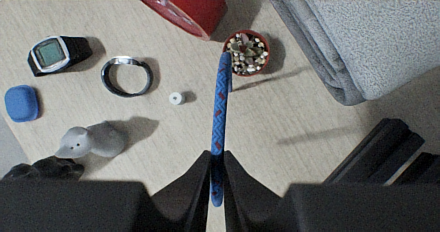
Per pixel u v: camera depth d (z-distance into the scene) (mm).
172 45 439
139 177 441
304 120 430
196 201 82
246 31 386
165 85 440
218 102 134
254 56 389
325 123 429
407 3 325
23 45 449
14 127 450
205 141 437
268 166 433
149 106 441
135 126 442
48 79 448
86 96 445
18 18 450
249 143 434
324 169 429
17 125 450
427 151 422
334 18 330
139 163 441
